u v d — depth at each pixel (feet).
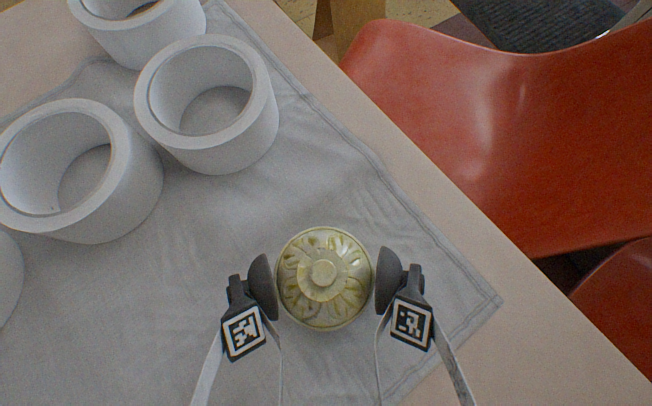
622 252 1.629
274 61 0.978
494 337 0.721
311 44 0.998
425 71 2.093
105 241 0.803
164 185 0.857
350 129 0.899
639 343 1.580
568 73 1.716
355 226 0.808
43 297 0.770
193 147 0.711
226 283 0.769
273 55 0.985
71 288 0.765
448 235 0.797
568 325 0.724
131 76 0.969
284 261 0.646
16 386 0.714
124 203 0.732
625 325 1.592
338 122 0.904
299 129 0.900
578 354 0.705
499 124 1.959
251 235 0.775
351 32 3.673
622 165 1.231
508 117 1.947
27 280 0.788
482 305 0.740
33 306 0.768
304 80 0.956
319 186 0.816
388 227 0.805
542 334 0.720
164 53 0.797
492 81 2.035
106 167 0.850
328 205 0.811
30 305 0.769
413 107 2.045
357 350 0.718
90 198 0.679
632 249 1.619
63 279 0.771
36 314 0.762
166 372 0.714
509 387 0.689
